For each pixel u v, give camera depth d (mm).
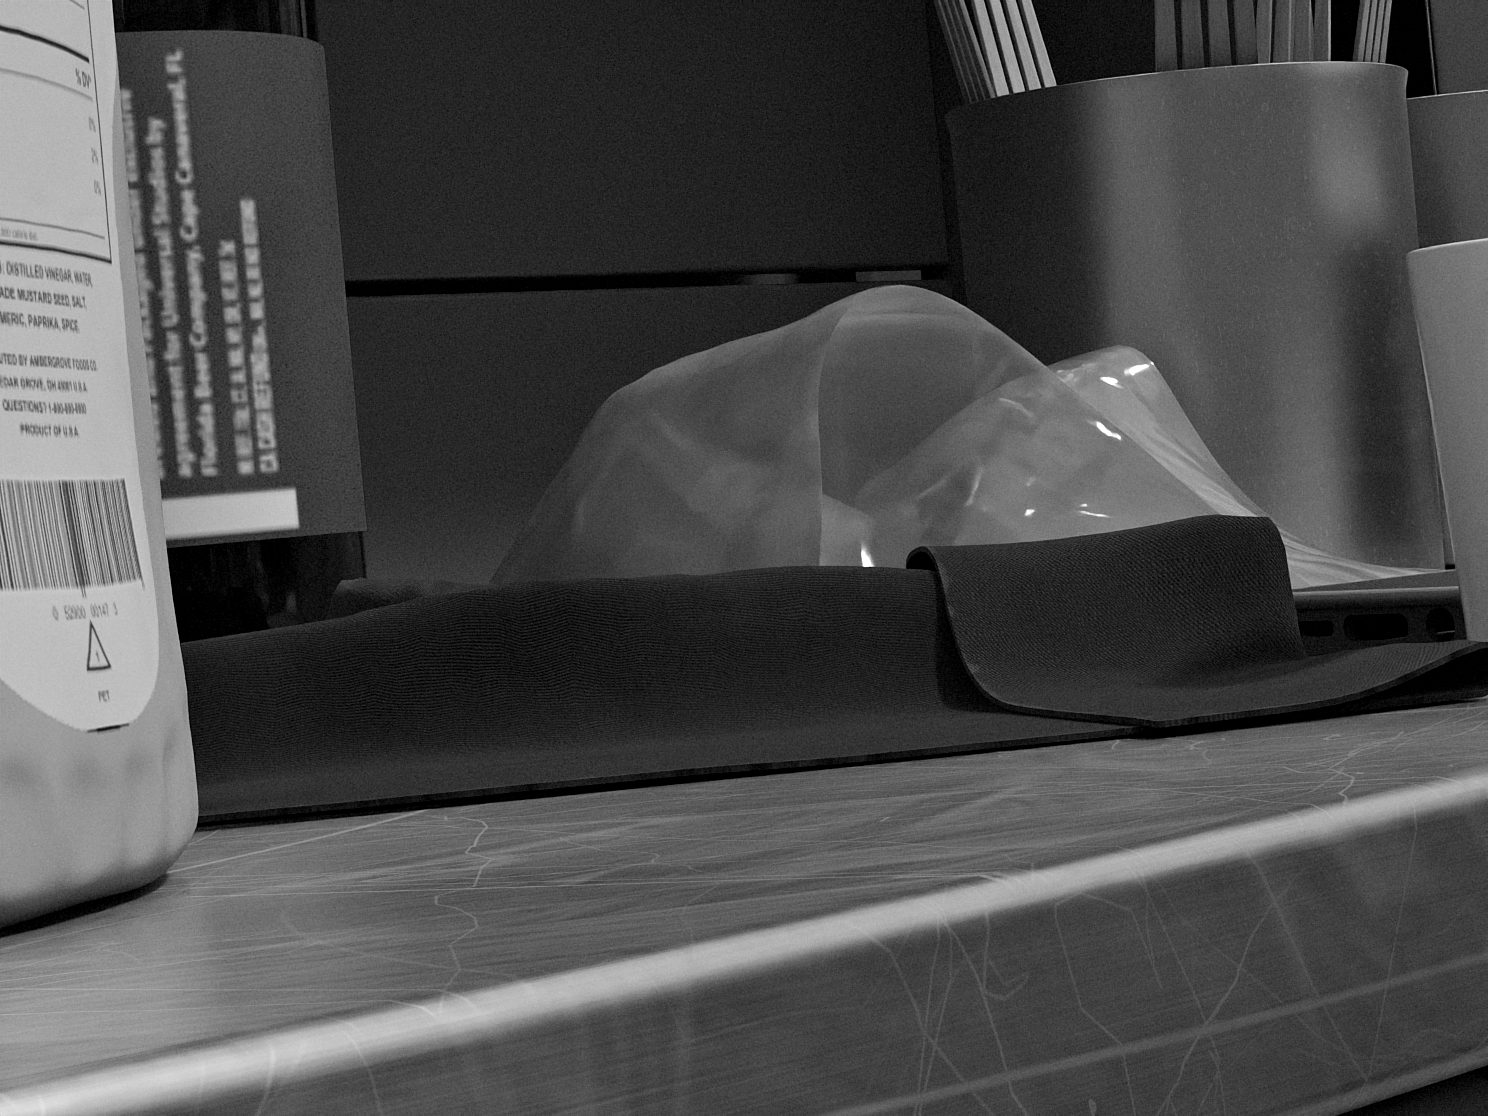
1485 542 504
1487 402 499
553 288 1127
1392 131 836
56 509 345
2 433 338
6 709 330
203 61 615
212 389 613
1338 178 820
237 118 619
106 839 344
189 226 612
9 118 344
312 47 640
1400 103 843
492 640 511
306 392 628
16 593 335
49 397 347
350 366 649
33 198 348
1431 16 1270
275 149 625
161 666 365
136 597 361
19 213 345
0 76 343
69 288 354
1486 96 918
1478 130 919
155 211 610
